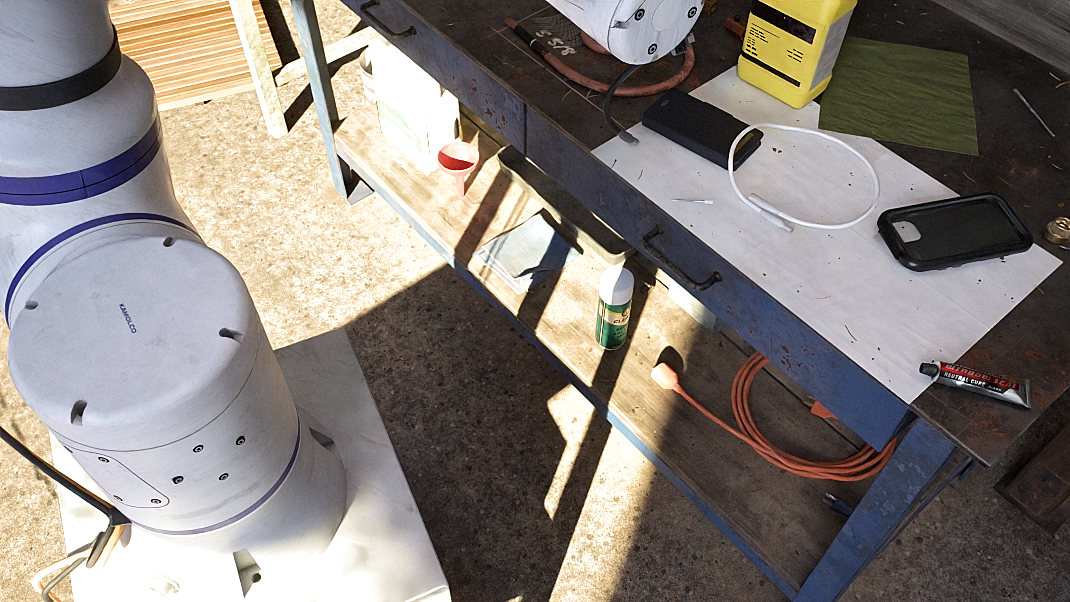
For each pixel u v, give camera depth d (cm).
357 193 229.3
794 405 167.4
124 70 66.6
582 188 134.4
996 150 116.8
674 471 161.0
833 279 103.2
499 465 183.5
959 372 93.0
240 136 242.8
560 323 178.4
